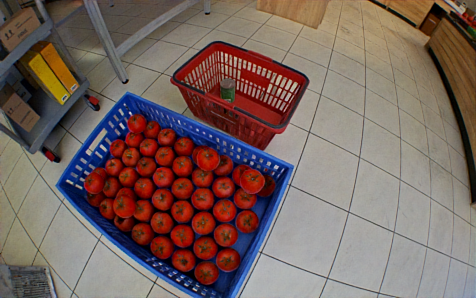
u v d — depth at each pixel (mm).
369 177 828
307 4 1272
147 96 965
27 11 317
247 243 531
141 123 584
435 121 1084
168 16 1040
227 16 1419
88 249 602
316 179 811
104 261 592
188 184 543
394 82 1217
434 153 935
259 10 1509
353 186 804
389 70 1289
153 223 489
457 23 1053
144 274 594
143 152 589
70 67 1095
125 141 654
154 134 627
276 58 1166
